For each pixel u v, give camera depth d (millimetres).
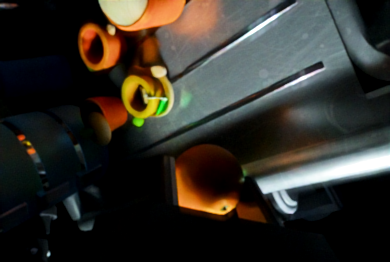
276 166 257
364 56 215
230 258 90
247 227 108
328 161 225
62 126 369
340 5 212
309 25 228
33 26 426
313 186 814
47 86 384
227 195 150
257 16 247
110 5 225
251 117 284
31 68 362
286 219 563
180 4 265
